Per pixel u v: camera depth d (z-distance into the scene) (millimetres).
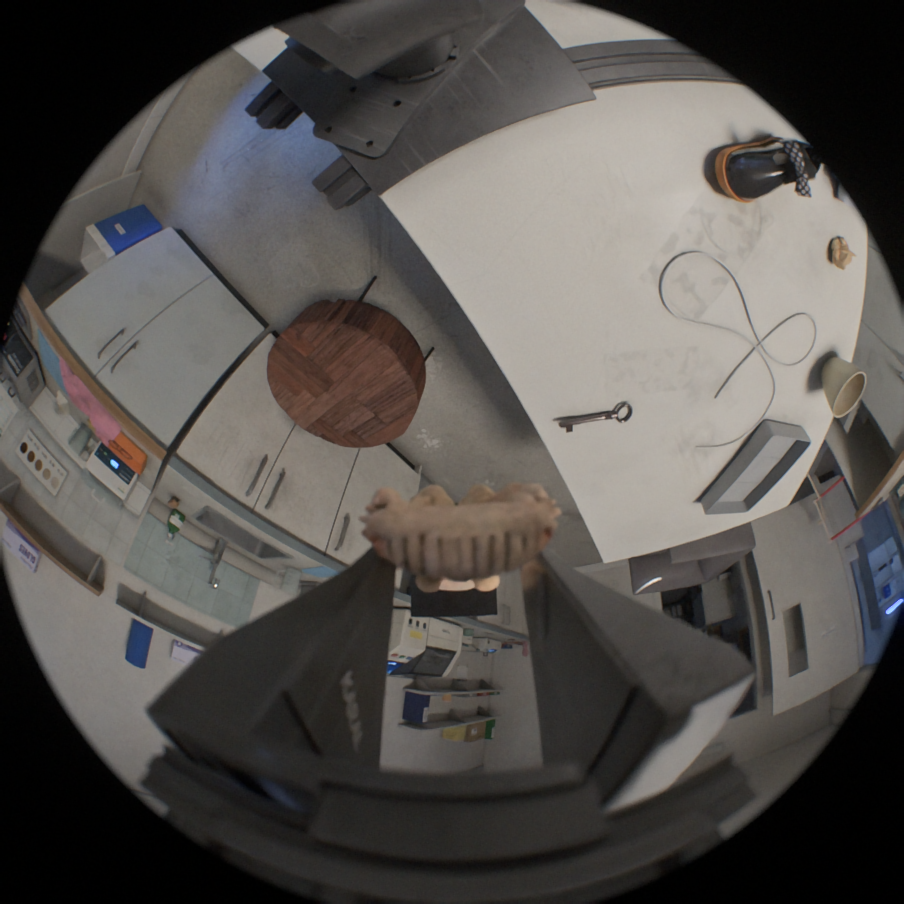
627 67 62
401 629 1486
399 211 228
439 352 1372
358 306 904
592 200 198
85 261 427
